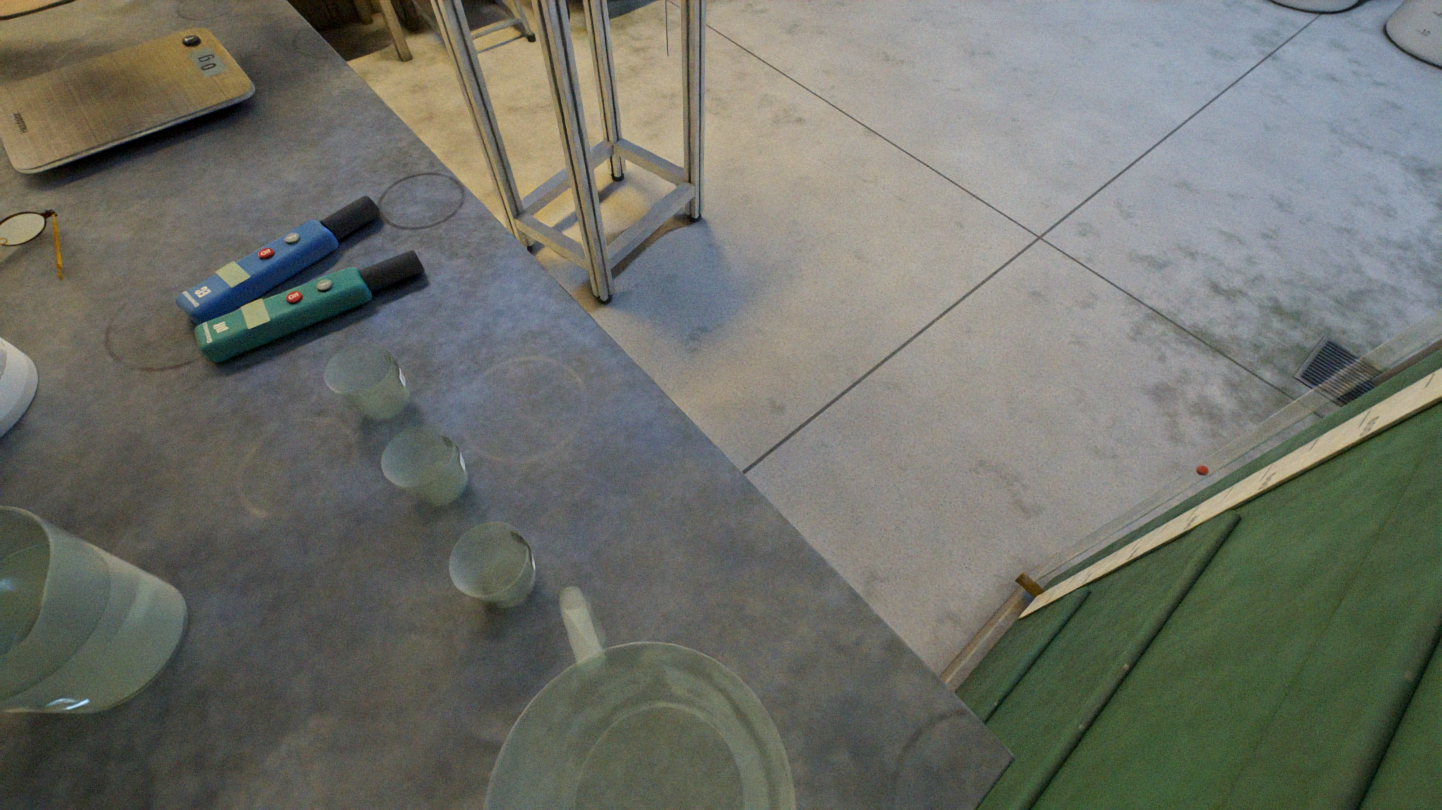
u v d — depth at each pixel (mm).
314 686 371
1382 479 452
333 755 352
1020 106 2169
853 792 349
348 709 365
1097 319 1655
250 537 418
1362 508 442
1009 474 1402
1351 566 394
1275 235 1849
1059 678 676
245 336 486
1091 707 522
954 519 1340
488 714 365
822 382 1523
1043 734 546
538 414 475
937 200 1893
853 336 1602
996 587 1264
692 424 474
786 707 371
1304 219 1891
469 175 1898
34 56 711
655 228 1640
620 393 487
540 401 481
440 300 533
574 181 1315
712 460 458
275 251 530
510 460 454
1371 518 421
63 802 337
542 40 1070
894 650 390
